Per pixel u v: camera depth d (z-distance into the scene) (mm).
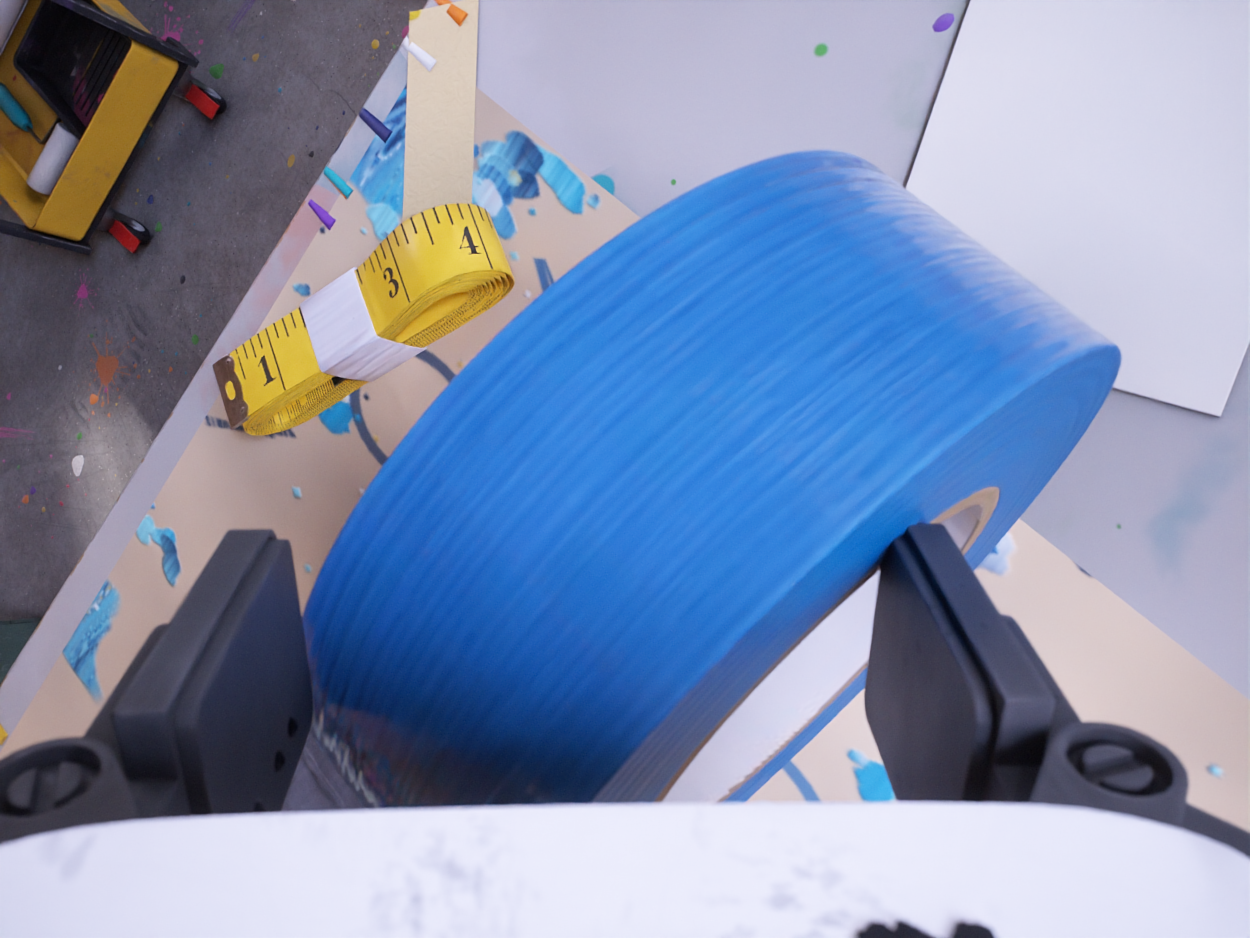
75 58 1553
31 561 1719
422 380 306
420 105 310
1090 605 225
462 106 303
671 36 275
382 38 1436
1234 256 214
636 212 277
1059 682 227
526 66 294
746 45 265
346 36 1464
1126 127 224
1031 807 76
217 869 70
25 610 1721
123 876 70
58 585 1687
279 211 1508
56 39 1572
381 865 70
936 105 242
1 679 1587
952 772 116
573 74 287
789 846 72
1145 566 220
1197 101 218
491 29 300
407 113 312
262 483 332
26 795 97
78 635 367
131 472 1623
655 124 276
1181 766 102
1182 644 217
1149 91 222
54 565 1694
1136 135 223
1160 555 219
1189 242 218
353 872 70
